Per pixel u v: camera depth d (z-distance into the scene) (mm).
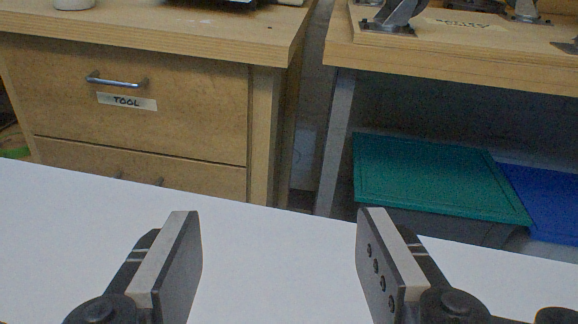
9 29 610
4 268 349
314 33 1182
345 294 357
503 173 1167
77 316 63
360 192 956
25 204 422
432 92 1233
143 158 763
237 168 742
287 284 361
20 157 919
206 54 584
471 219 949
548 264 413
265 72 639
